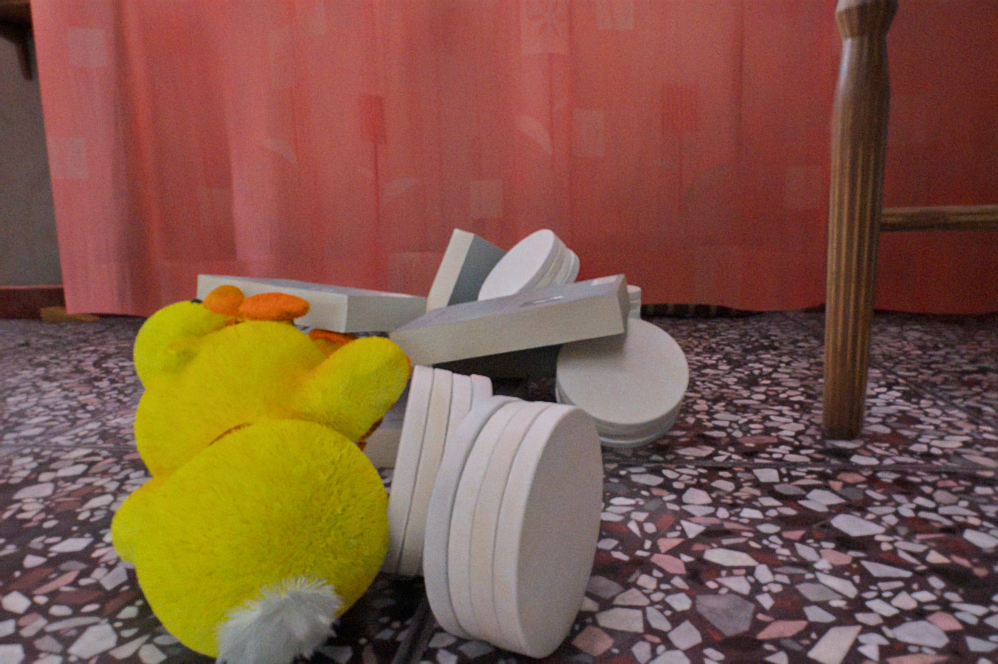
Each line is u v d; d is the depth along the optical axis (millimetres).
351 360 333
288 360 337
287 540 251
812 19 929
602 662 273
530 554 246
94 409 684
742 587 325
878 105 478
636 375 522
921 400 630
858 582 325
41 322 1367
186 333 526
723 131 1027
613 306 482
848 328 509
